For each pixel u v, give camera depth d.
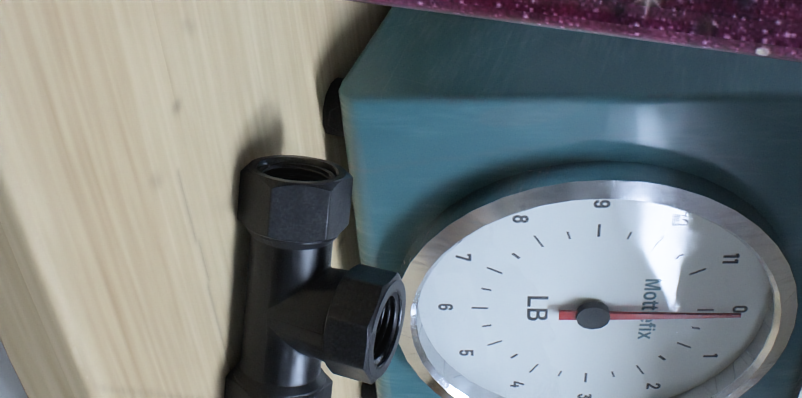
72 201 0.211
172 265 0.253
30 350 0.229
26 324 0.222
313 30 0.315
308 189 0.268
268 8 0.284
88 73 0.211
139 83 0.229
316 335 0.268
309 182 0.270
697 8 0.178
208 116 0.261
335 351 0.265
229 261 0.282
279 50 0.295
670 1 0.180
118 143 0.224
